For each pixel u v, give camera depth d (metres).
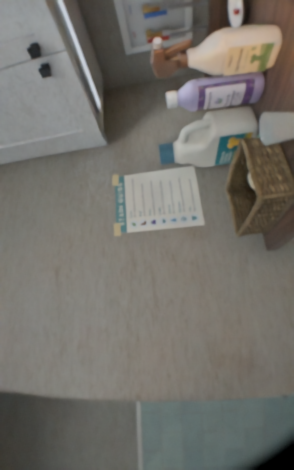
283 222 0.574
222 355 0.635
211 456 1.097
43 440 1.310
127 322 0.723
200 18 0.803
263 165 0.521
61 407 1.364
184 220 0.796
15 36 0.555
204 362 0.639
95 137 0.896
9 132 0.867
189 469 1.093
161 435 1.196
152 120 0.975
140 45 0.896
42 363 0.732
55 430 1.320
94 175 0.941
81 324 0.751
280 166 0.507
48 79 0.676
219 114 0.681
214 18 0.720
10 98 0.729
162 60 0.512
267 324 0.635
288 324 0.622
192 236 0.773
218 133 0.668
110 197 0.890
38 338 0.764
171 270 0.749
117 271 0.786
